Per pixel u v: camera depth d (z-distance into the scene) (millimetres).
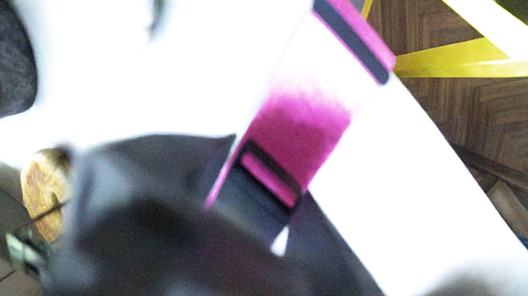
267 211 95
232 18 104
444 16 697
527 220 465
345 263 61
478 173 884
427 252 136
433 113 832
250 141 93
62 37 119
